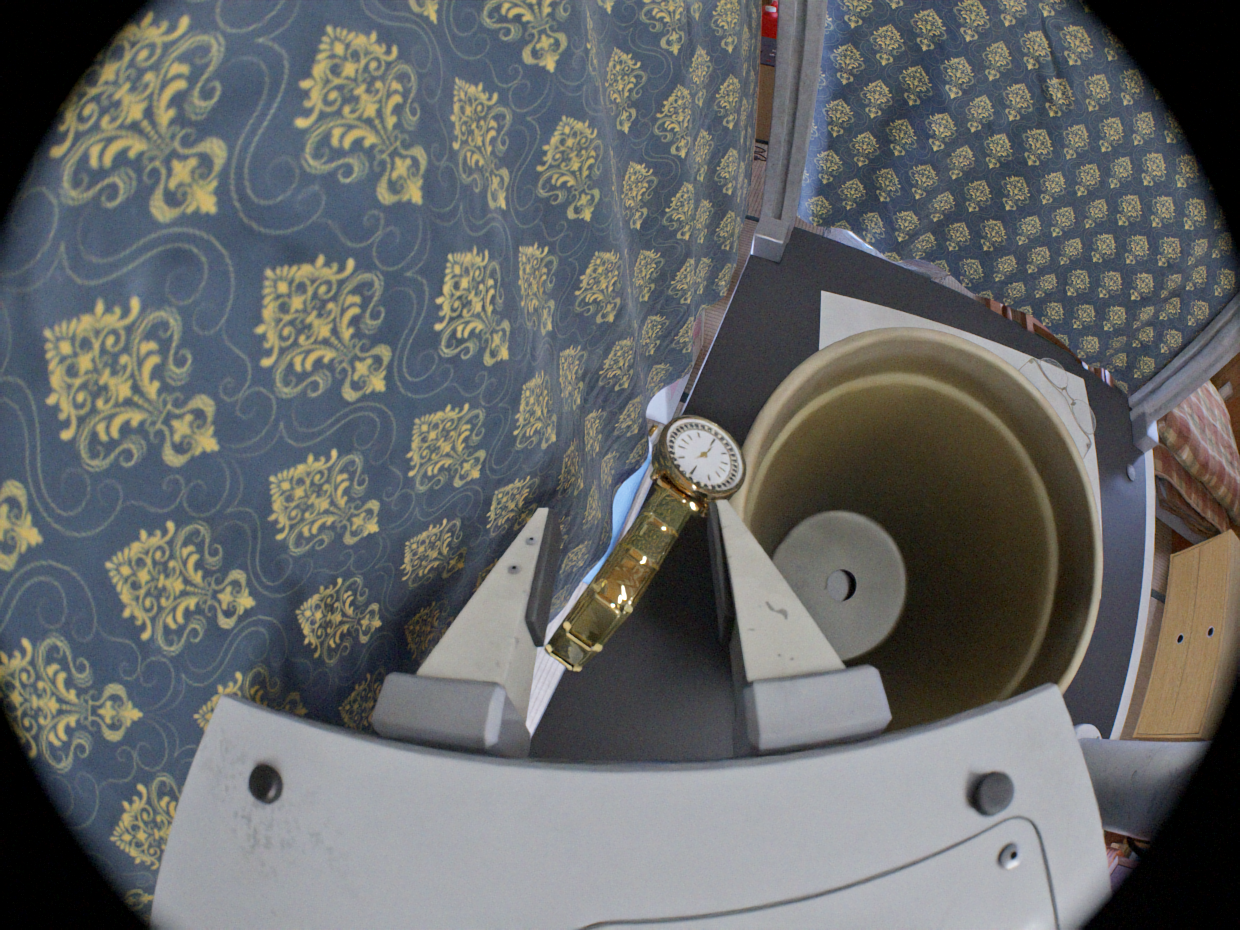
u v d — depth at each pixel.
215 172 0.052
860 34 0.275
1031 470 0.237
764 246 0.509
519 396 0.184
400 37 0.067
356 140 0.073
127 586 0.063
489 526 0.222
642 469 1.348
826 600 0.380
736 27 0.228
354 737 0.051
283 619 0.119
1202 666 0.500
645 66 0.181
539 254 0.179
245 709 0.052
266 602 0.111
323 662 0.138
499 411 0.177
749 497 0.255
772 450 0.265
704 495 0.112
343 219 0.083
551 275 0.194
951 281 1.470
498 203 0.139
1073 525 0.200
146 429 0.062
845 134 0.398
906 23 0.240
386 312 0.109
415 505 0.163
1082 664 0.308
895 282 0.499
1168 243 0.198
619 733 0.373
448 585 0.214
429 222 0.104
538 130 0.135
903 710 0.242
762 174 1.755
